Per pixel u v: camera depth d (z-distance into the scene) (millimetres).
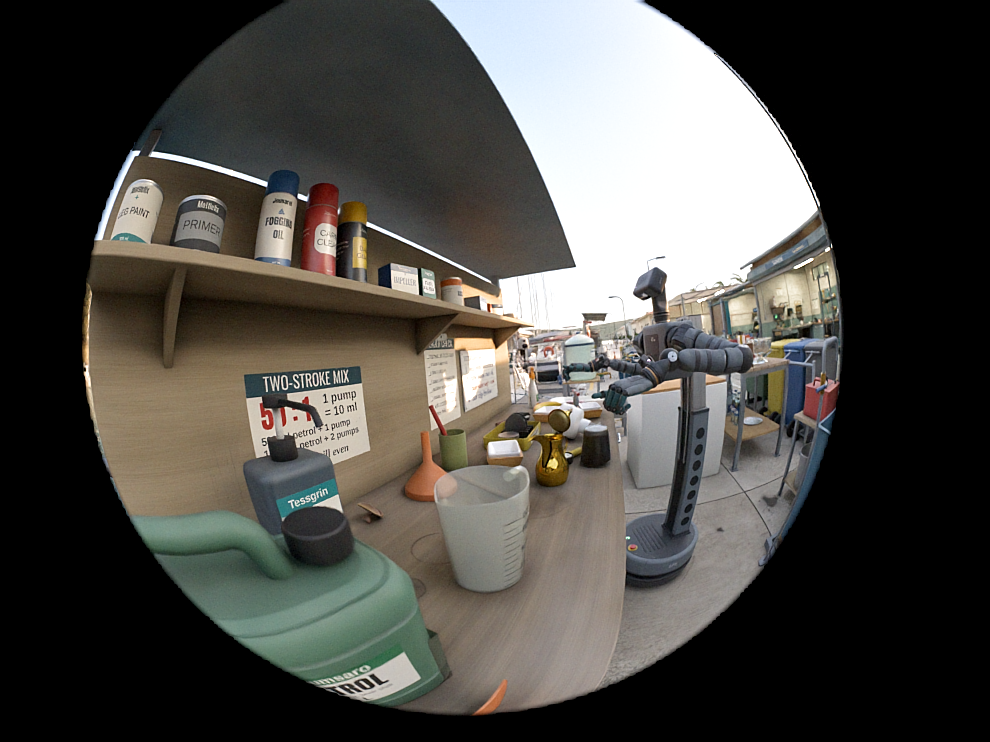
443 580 310
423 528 463
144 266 160
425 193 724
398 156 546
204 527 75
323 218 448
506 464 733
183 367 296
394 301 575
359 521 480
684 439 932
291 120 353
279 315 483
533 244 1188
